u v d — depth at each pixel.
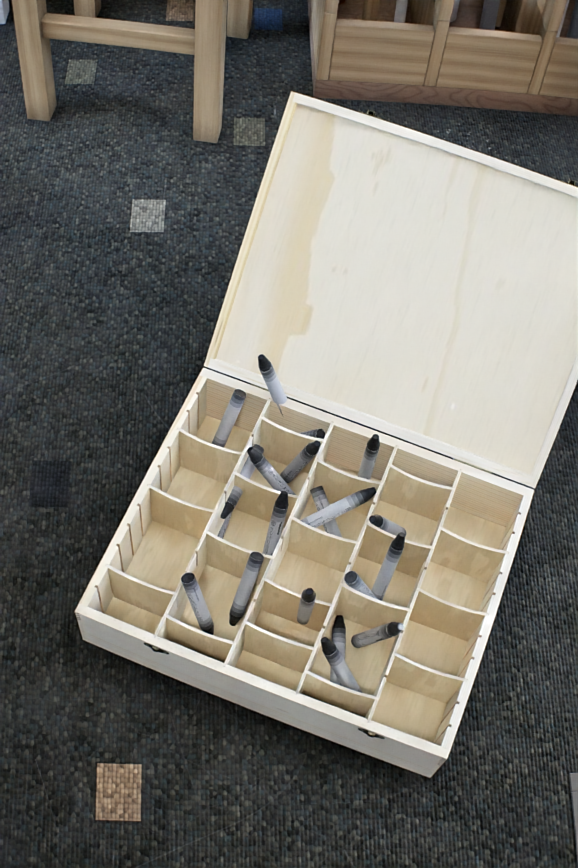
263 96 1.524
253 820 1.003
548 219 1.058
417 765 1.005
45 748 1.024
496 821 1.016
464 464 1.121
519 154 1.502
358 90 1.517
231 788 1.019
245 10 1.542
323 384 1.144
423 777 1.037
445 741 0.965
